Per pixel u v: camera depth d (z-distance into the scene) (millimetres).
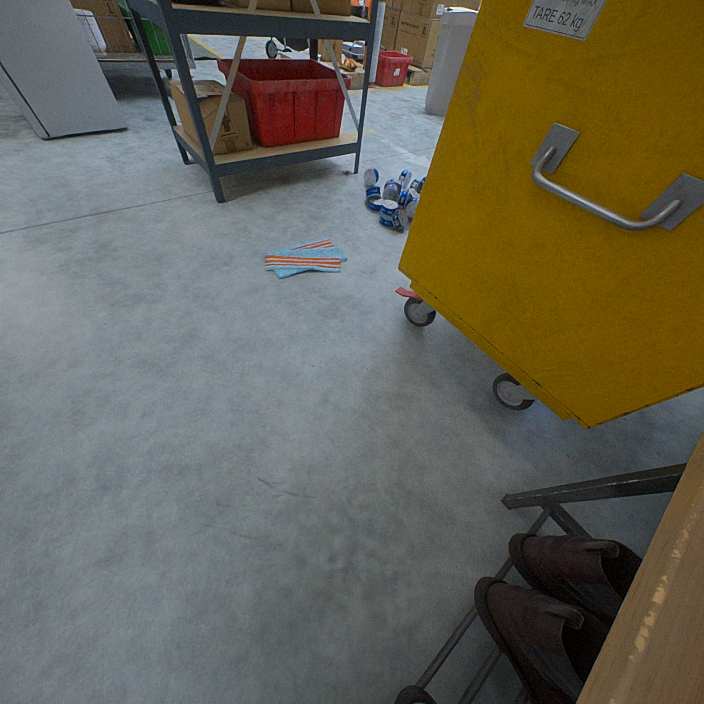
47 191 1202
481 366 913
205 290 972
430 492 673
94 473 619
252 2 912
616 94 317
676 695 200
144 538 563
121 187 1283
